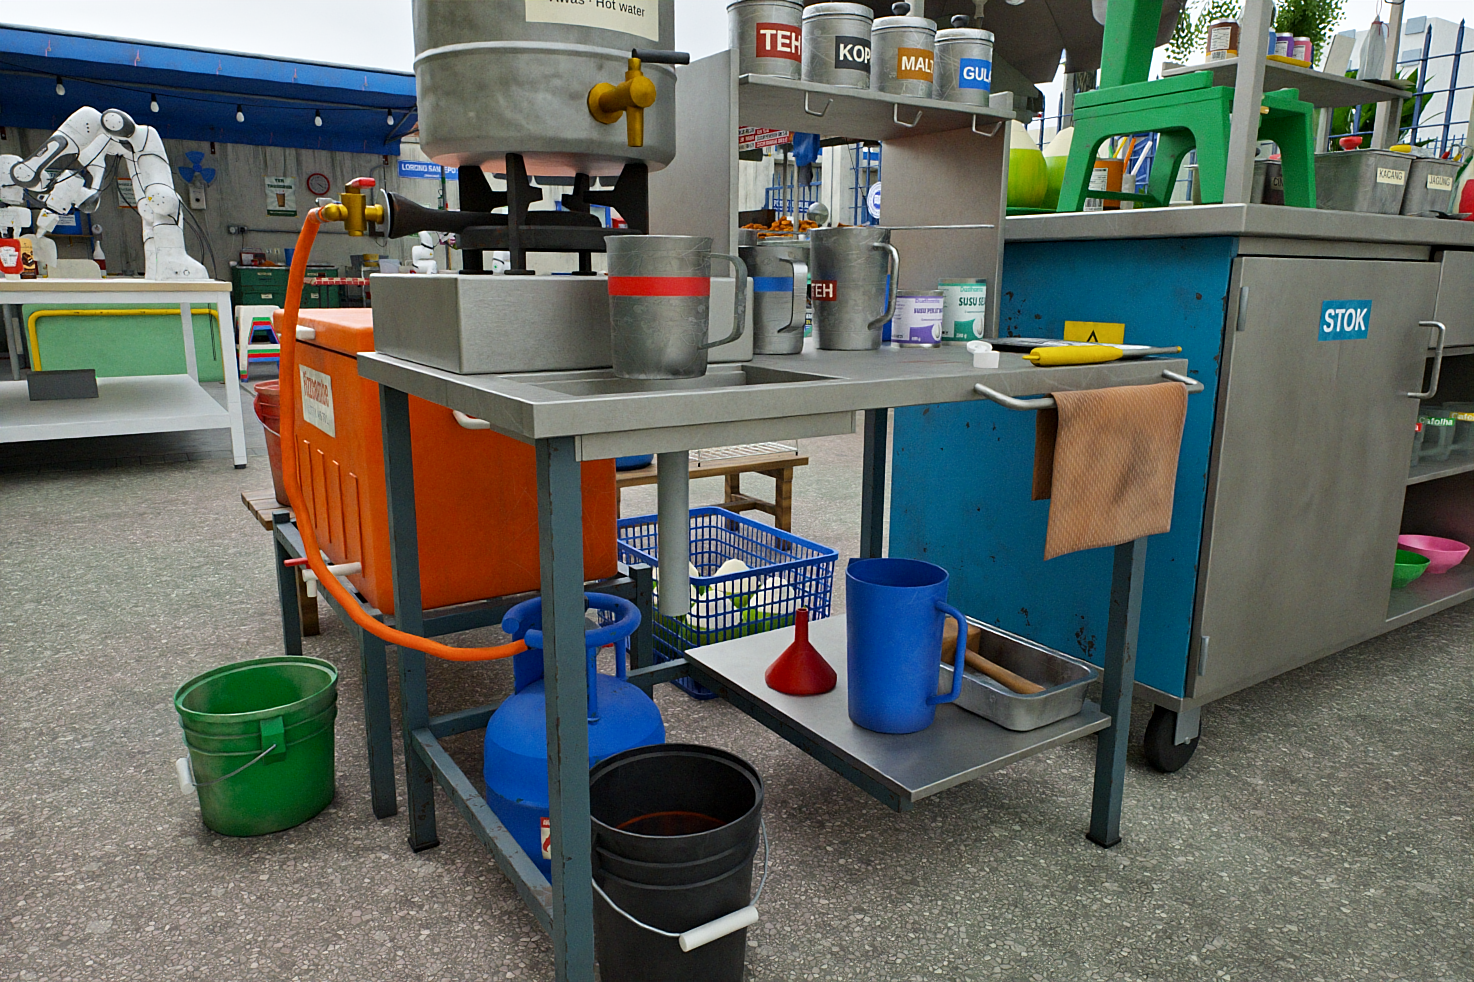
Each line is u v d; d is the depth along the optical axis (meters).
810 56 1.295
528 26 1.017
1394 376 1.636
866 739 1.311
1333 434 1.557
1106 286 1.511
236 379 4.040
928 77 1.362
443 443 1.465
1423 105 7.792
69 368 6.842
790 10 1.220
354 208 1.065
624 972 1.075
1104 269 1.510
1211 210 1.329
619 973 1.081
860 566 1.388
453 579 1.512
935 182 1.594
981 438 1.757
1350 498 1.628
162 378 5.342
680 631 1.970
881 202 1.704
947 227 1.318
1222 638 1.481
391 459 1.279
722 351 1.166
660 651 2.011
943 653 1.513
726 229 1.240
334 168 11.156
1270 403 1.437
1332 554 1.628
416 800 1.384
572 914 0.927
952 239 1.577
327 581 1.210
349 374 1.456
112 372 6.993
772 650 1.621
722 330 1.161
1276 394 1.441
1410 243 1.594
